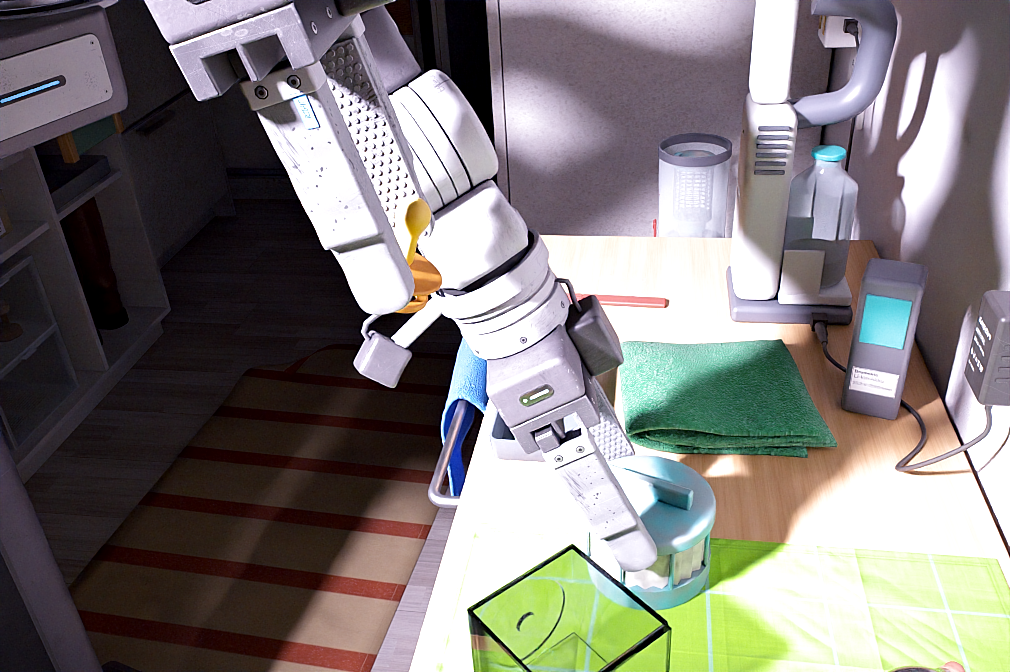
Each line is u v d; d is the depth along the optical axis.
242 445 2.205
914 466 0.652
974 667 0.533
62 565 1.895
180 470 2.136
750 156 0.801
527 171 1.468
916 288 0.671
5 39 0.655
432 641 0.571
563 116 1.412
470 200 0.474
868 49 0.765
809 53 1.308
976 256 0.703
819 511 0.651
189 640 1.701
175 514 2.005
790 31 0.757
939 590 0.583
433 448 2.153
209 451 2.192
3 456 1.011
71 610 1.140
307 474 2.097
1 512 1.018
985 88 0.697
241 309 2.803
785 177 0.804
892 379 0.714
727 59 1.329
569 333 0.513
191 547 1.913
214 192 3.269
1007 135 0.650
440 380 2.399
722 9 1.295
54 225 2.150
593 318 0.510
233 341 2.640
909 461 0.692
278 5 0.292
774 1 0.746
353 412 2.297
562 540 0.639
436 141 0.448
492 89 1.407
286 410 2.321
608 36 1.339
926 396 0.762
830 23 1.067
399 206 0.390
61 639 1.130
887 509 0.650
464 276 0.476
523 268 0.482
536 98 1.403
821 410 0.753
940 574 0.594
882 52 0.762
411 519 1.948
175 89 2.987
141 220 2.506
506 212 0.474
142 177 2.812
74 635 1.148
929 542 0.620
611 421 0.614
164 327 2.733
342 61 0.380
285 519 1.970
